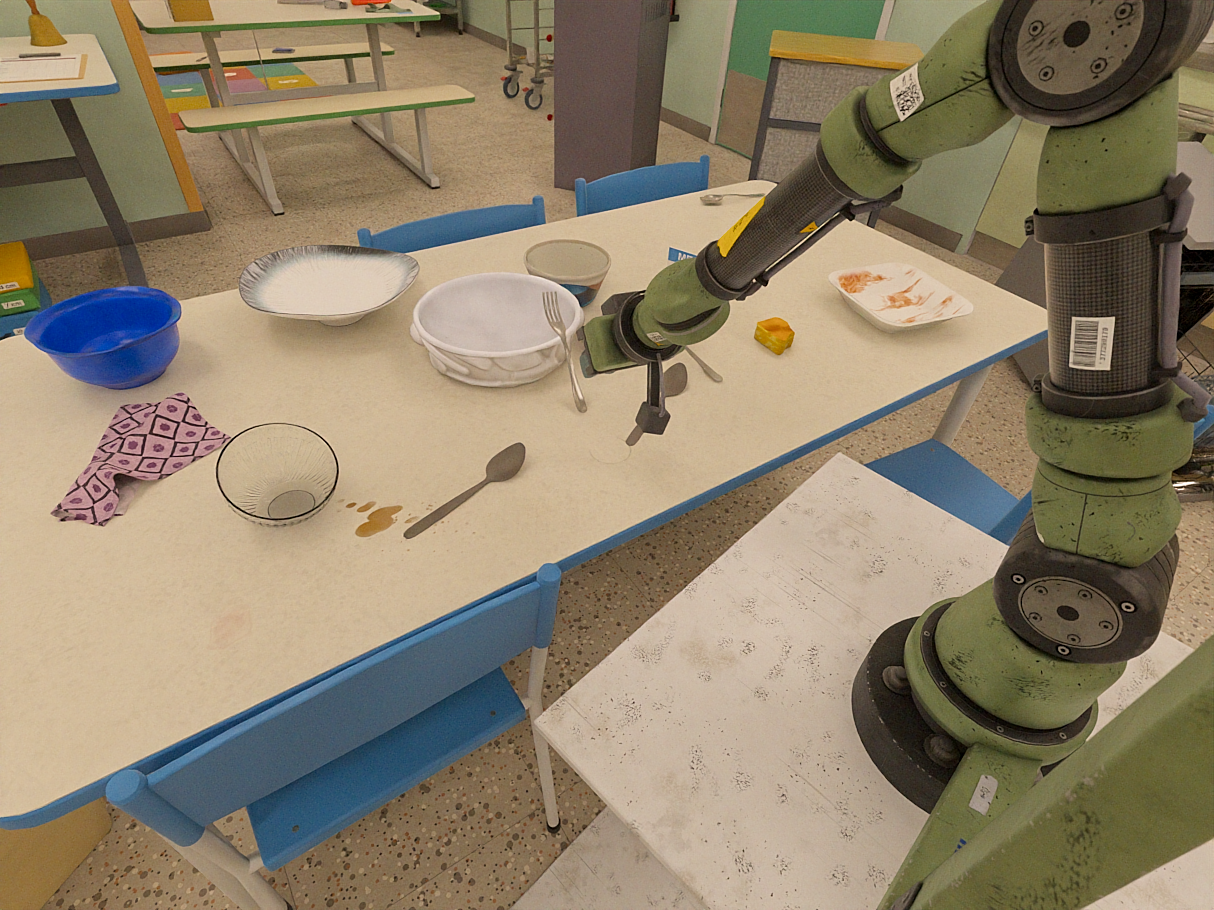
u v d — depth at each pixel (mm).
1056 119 302
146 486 777
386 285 1074
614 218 1437
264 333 1031
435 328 1005
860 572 695
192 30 2580
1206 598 1556
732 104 3730
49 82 1732
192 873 1038
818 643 628
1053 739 462
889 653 571
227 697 592
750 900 468
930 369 1054
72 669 604
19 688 588
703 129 3967
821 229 449
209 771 542
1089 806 228
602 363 636
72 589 667
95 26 2203
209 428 857
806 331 1122
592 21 2769
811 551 713
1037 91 301
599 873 1055
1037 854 255
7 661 607
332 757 658
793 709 577
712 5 3612
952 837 423
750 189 1612
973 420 2029
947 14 2656
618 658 605
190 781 536
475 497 792
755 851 491
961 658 473
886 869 487
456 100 2977
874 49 2336
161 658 617
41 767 540
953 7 2629
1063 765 258
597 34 2793
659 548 1583
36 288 2062
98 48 2026
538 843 1095
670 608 648
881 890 477
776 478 1788
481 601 687
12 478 776
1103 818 226
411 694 663
